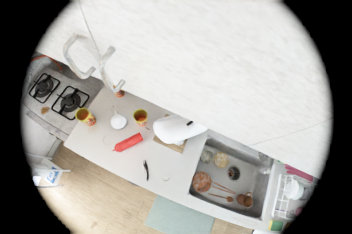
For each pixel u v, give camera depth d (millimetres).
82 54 276
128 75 280
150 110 941
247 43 130
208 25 130
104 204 1397
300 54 112
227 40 136
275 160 943
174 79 231
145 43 185
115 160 797
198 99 254
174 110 339
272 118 213
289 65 128
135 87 315
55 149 1495
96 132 836
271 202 831
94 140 818
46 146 1345
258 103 198
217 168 1063
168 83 248
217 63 167
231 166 1085
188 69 197
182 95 264
